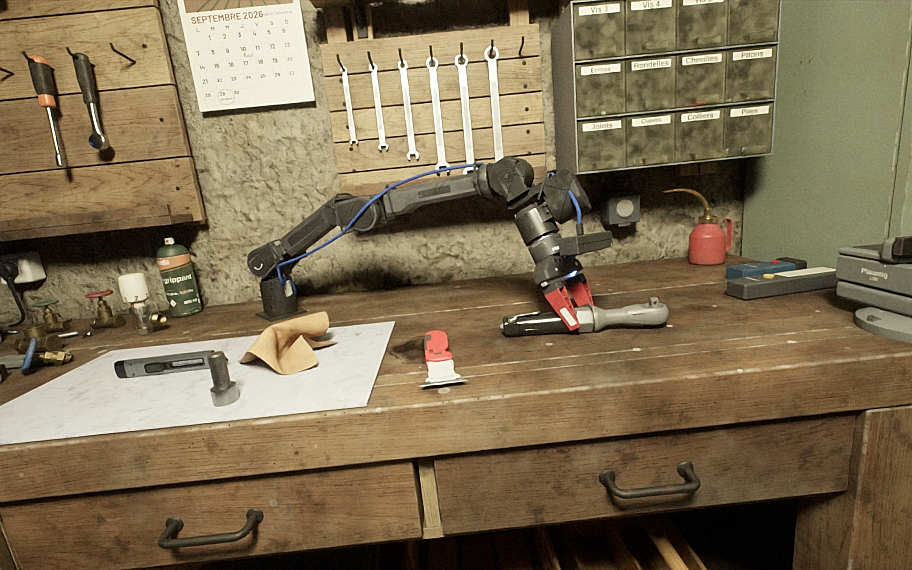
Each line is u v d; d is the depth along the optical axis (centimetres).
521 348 63.1
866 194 78.4
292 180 107.4
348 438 50.3
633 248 113.8
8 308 111.4
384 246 111.4
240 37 98.0
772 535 112.7
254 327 87.8
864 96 76.9
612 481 52.6
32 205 101.3
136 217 93.9
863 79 76.8
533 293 92.3
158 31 94.3
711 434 53.2
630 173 109.2
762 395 50.9
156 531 53.5
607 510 55.0
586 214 111.1
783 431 53.4
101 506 52.5
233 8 96.8
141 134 98.7
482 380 54.2
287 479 52.6
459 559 103.8
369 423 50.0
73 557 53.9
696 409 51.0
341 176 102.2
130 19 93.7
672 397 50.6
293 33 98.2
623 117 91.3
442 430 50.5
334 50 96.3
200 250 109.9
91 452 49.6
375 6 99.6
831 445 54.1
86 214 93.5
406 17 100.8
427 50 96.9
